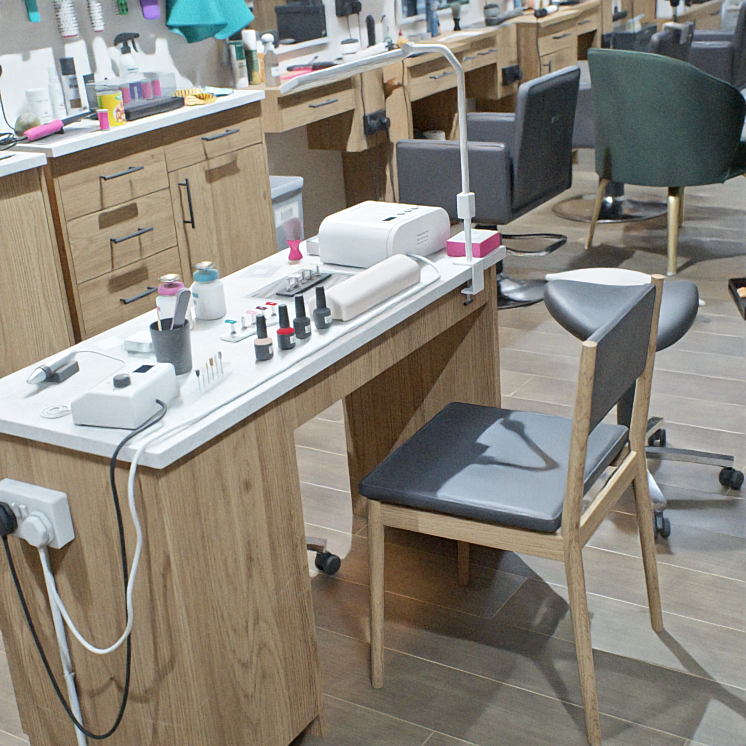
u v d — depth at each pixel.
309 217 5.334
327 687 2.434
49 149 3.440
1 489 1.939
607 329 2.016
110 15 4.159
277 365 2.040
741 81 6.587
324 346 2.102
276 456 2.027
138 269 3.829
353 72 2.311
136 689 1.994
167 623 1.886
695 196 5.956
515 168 4.302
